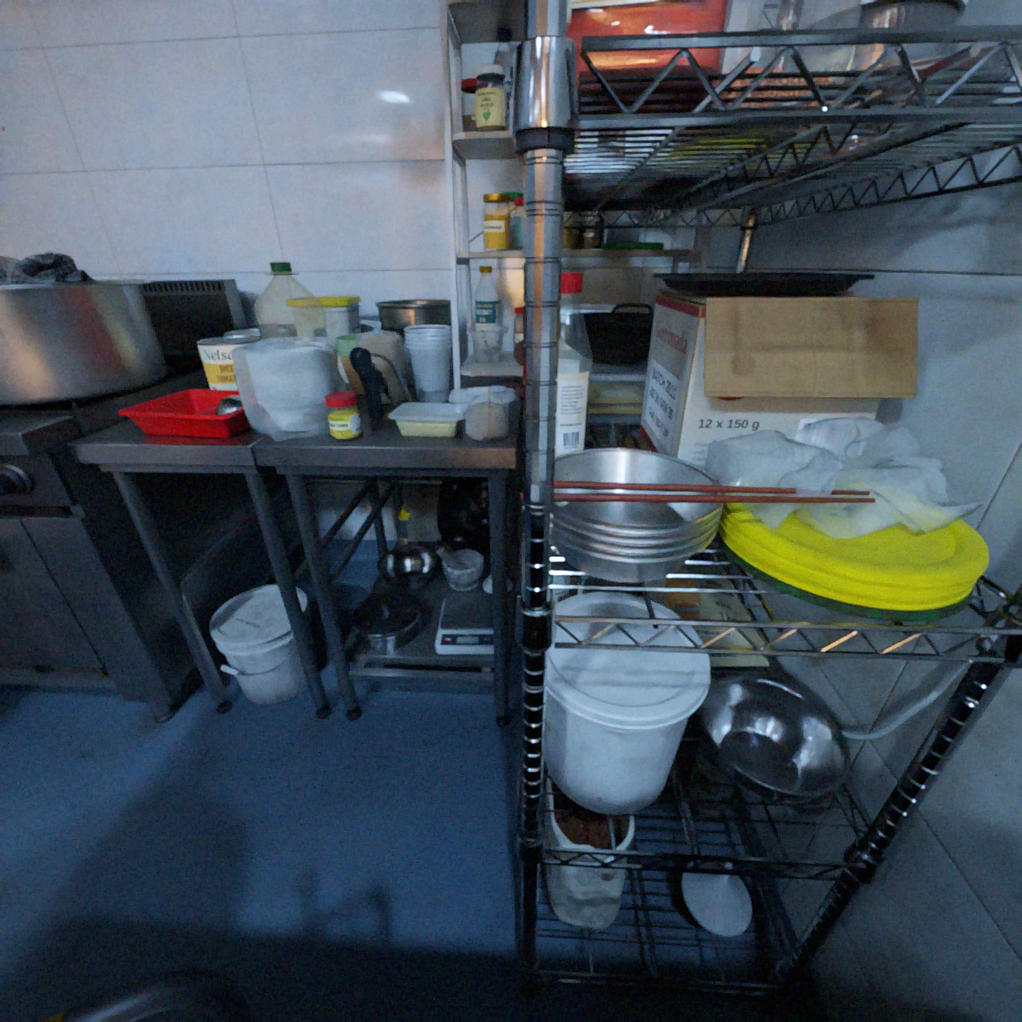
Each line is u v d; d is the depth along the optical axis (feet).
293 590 3.802
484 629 4.366
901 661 1.995
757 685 2.388
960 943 1.683
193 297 4.815
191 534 4.365
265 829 3.587
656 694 1.768
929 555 1.382
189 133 4.623
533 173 0.878
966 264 1.716
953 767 1.733
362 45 4.239
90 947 2.955
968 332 1.707
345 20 4.165
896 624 1.340
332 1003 2.725
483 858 3.400
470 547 5.437
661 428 2.324
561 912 2.629
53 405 5.432
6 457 3.080
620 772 1.870
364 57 4.277
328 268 5.125
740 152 1.502
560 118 0.816
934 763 1.581
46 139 4.708
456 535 5.374
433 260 5.030
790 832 2.819
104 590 3.578
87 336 3.297
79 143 4.711
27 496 3.215
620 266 4.952
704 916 2.667
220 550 4.775
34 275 3.327
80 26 4.280
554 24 0.777
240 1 4.143
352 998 2.744
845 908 2.044
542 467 1.151
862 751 2.221
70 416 3.204
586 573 1.552
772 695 2.373
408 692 4.739
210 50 4.314
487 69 3.150
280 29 4.218
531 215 0.913
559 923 3.055
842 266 2.429
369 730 4.353
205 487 4.541
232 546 4.965
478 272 5.059
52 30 4.304
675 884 3.241
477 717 4.469
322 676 4.934
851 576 1.307
